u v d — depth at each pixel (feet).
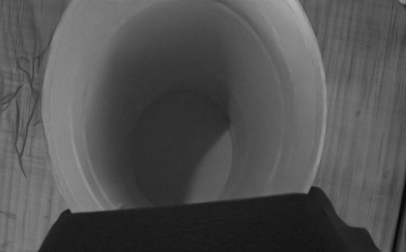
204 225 0.190
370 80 1.000
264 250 0.167
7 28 1.009
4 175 1.030
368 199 1.016
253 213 0.195
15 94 1.013
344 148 1.010
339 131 1.008
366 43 0.995
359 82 1.000
